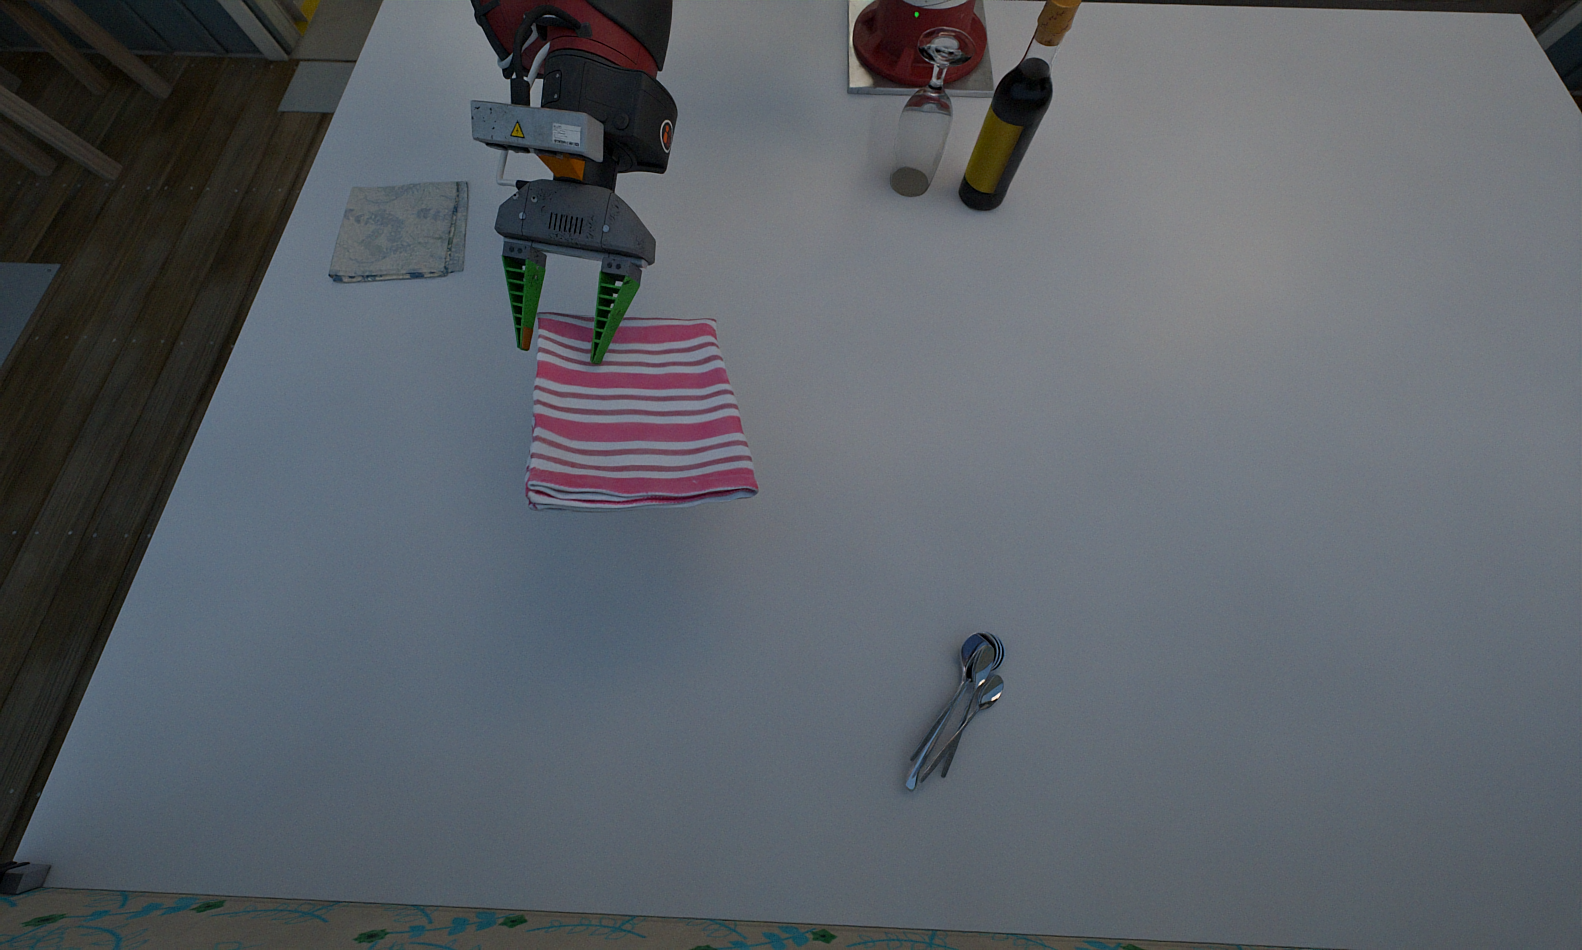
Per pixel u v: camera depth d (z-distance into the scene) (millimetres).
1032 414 638
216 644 552
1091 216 736
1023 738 524
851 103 806
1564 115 798
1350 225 731
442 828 499
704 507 600
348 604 565
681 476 402
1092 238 723
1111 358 663
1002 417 637
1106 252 716
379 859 491
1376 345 669
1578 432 631
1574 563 580
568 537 589
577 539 588
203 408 1471
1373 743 523
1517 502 603
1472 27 862
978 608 565
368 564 579
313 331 675
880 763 517
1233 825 500
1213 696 537
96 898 469
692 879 486
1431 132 787
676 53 841
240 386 649
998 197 718
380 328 676
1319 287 698
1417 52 843
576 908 479
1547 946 471
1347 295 694
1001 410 640
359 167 764
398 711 532
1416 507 601
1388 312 685
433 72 827
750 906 480
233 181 1735
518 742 523
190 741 523
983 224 731
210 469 615
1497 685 540
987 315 683
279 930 430
